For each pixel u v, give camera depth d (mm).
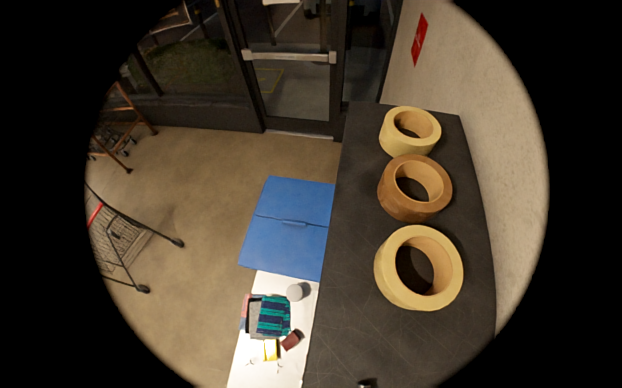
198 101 2371
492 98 339
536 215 220
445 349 233
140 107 2549
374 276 287
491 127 342
